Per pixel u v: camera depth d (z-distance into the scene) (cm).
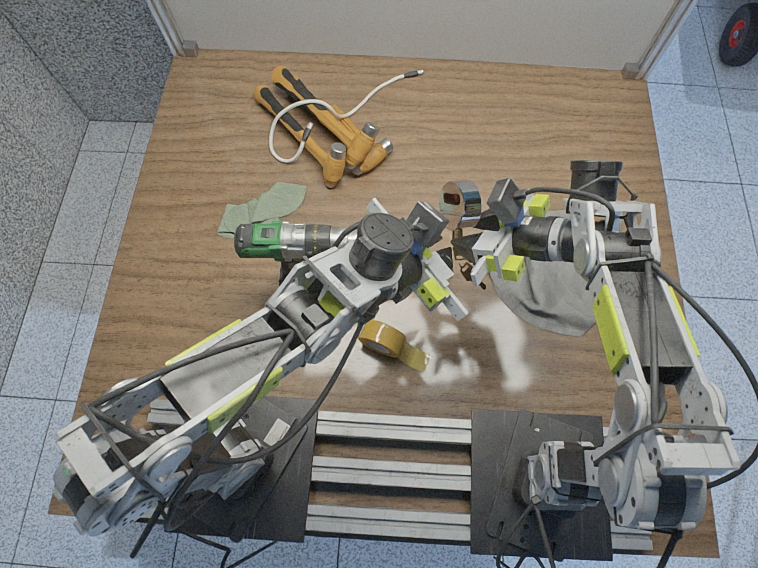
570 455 58.7
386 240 52.5
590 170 60.2
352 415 86.6
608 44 113.3
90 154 205.2
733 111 215.0
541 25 109.8
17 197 173.3
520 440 83.7
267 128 113.1
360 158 102.3
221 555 152.6
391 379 92.9
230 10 110.9
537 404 91.4
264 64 120.0
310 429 85.1
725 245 191.6
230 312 97.4
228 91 117.0
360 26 113.1
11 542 153.1
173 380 45.8
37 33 168.1
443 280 65.8
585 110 115.5
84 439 41.0
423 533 80.0
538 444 83.4
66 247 189.9
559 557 77.3
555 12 106.4
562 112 115.2
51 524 155.1
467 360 94.2
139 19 161.2
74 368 173.1
